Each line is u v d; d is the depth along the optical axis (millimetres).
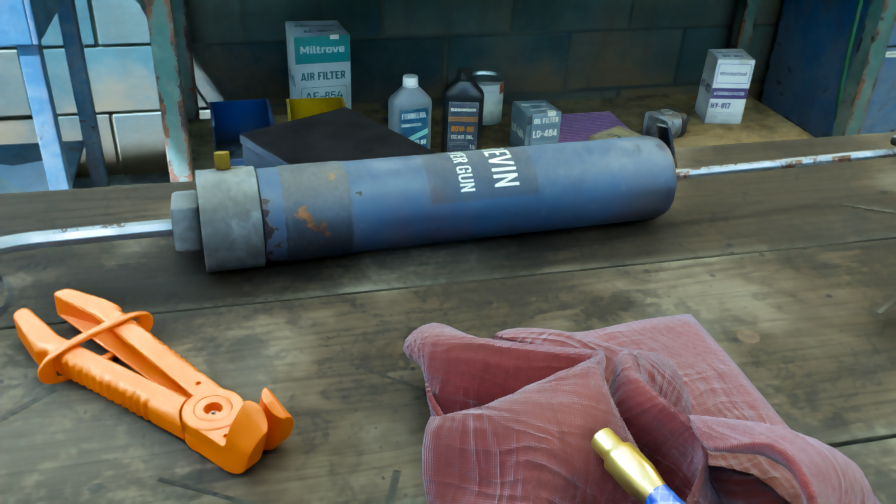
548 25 2624
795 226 585
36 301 473
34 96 1734
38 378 415
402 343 451
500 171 520
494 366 377
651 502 286
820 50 2591
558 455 314
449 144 2237
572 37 2664
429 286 501
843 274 530
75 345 407
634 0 2650
